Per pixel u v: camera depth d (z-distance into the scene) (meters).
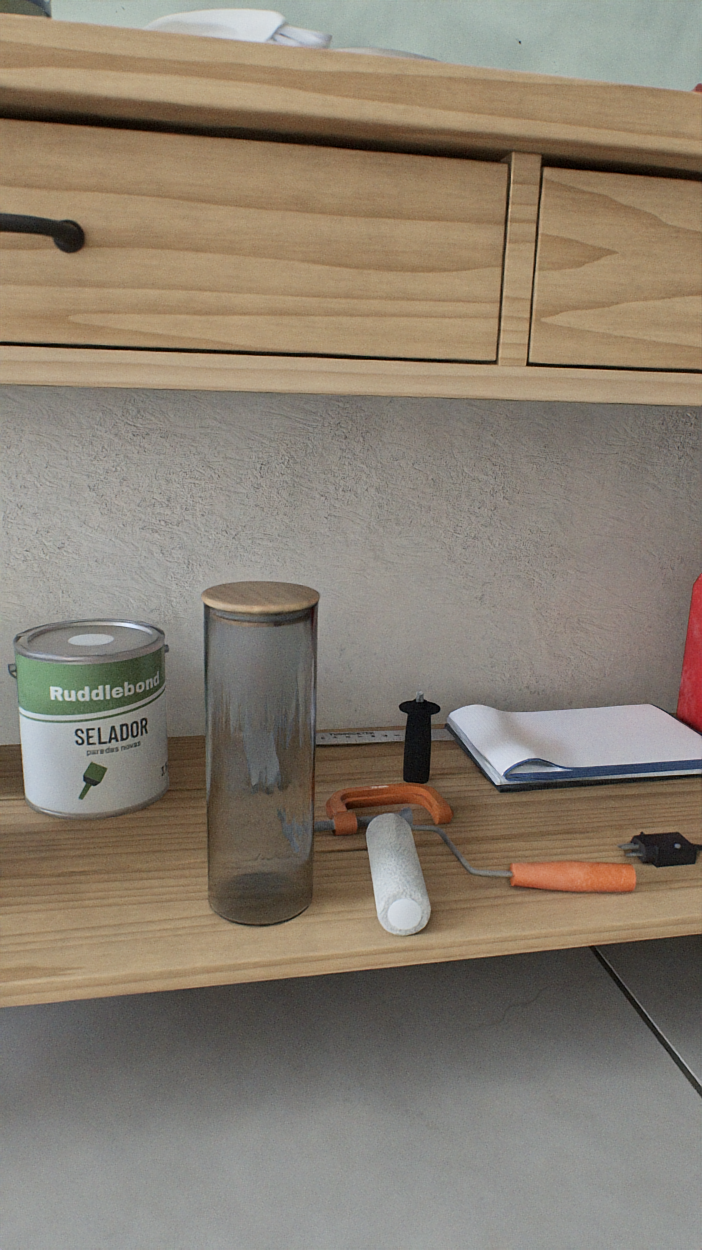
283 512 1.233
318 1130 0.844
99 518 1.184
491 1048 0.959
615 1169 0.811
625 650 1.401
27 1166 0.794
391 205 0.614
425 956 0.781
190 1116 0.856
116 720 0.963
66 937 0.768
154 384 0.612
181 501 1.200
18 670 0.970
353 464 1.236
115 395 1.148
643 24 1.147
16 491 1.153
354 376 0.639
